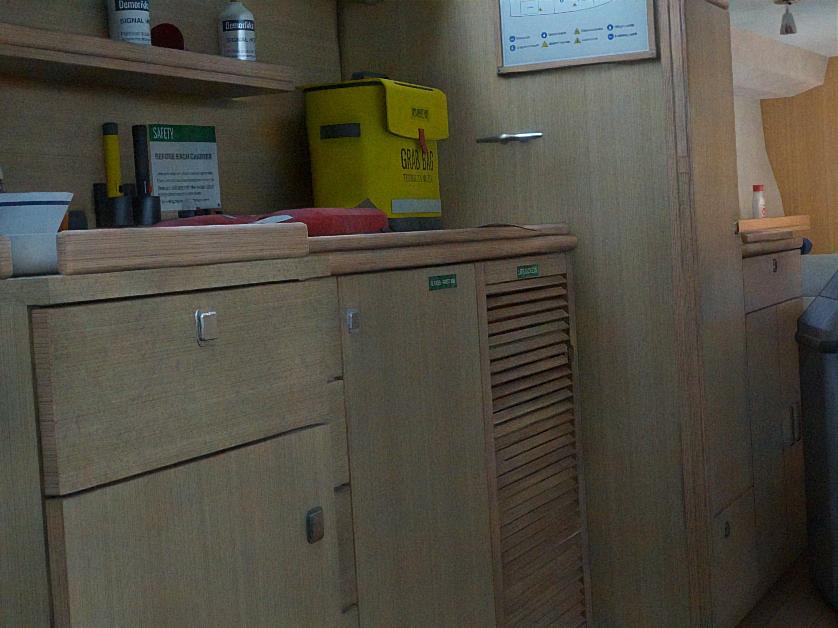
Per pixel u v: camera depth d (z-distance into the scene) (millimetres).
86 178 2424
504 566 2692
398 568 2276
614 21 2995
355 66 3242
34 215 1340
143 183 2498
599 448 3073
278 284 1465
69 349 1170
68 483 1164
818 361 3477
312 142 2857
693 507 2988
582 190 3051
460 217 3165
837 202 6644
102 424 1205
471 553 2528
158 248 1281
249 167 2880
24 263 1273
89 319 1194
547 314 2928
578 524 3036
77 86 2412
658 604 3044
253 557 1404
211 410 1349
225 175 2802
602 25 3006
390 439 2266
